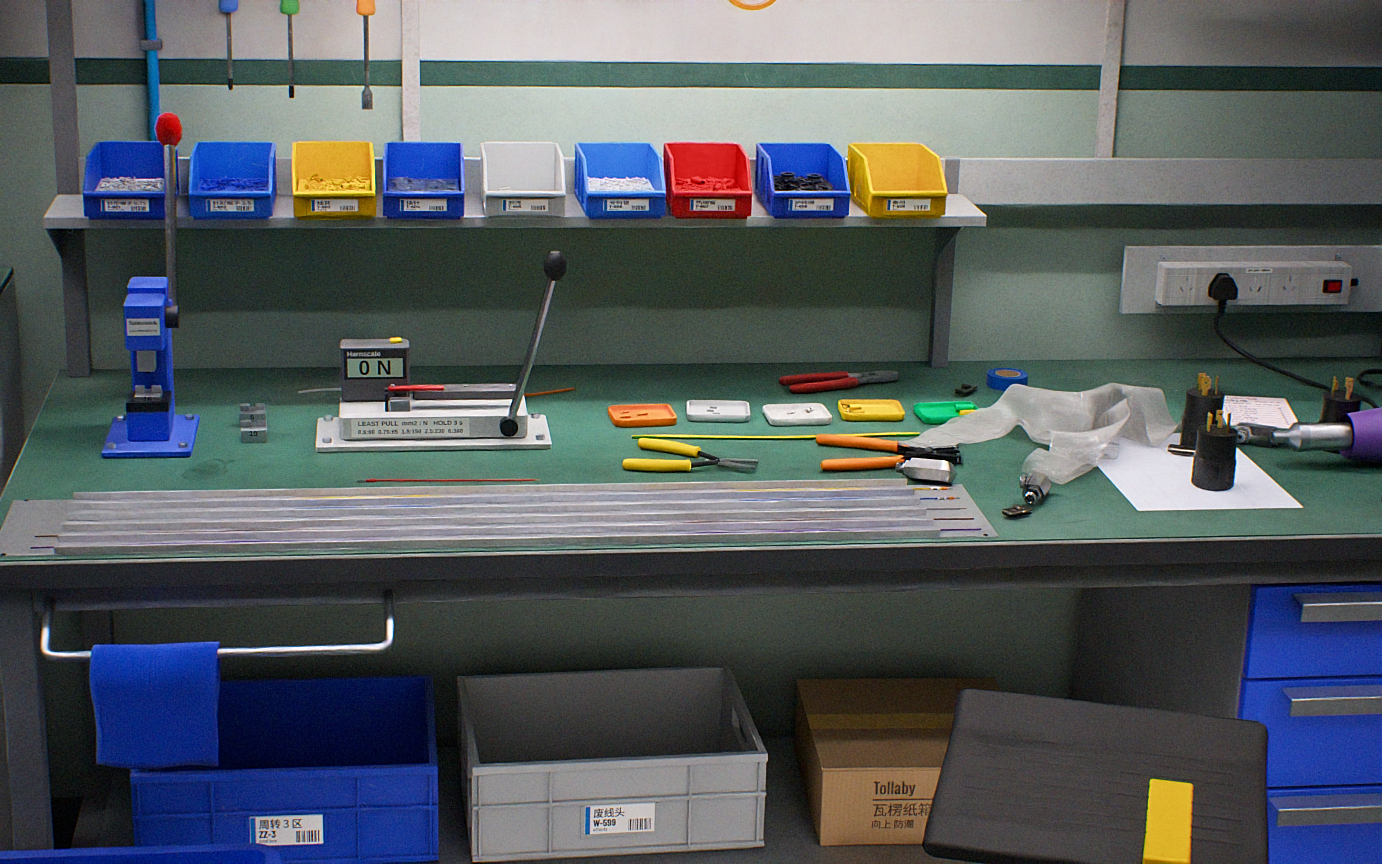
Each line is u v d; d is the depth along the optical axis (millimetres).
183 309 3280
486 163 3084
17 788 2683
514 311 3342
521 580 2680
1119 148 3379
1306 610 2784
